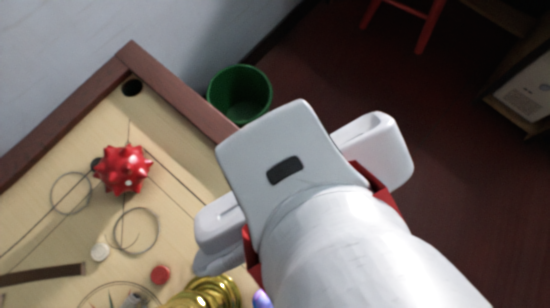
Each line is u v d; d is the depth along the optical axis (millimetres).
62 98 733
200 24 945
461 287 110
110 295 549
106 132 635
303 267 136
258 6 1117
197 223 296
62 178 610
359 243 132
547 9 1336
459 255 1132
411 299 102
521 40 1263
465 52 1366
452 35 1391
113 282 555
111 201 596
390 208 179
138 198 597
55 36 624
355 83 1331
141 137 631
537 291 1094
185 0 837
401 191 1201
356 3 1445
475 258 1128
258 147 190
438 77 1333
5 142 689
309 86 1331
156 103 651
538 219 1162
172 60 953
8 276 560
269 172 189
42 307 545
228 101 1258
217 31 1030
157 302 545
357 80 1335
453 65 1348
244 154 190
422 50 1320
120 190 547
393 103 1303
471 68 1343
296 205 179
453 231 1156
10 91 626
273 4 1184
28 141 612
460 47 1373
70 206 594
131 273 559
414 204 1187
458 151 1241
